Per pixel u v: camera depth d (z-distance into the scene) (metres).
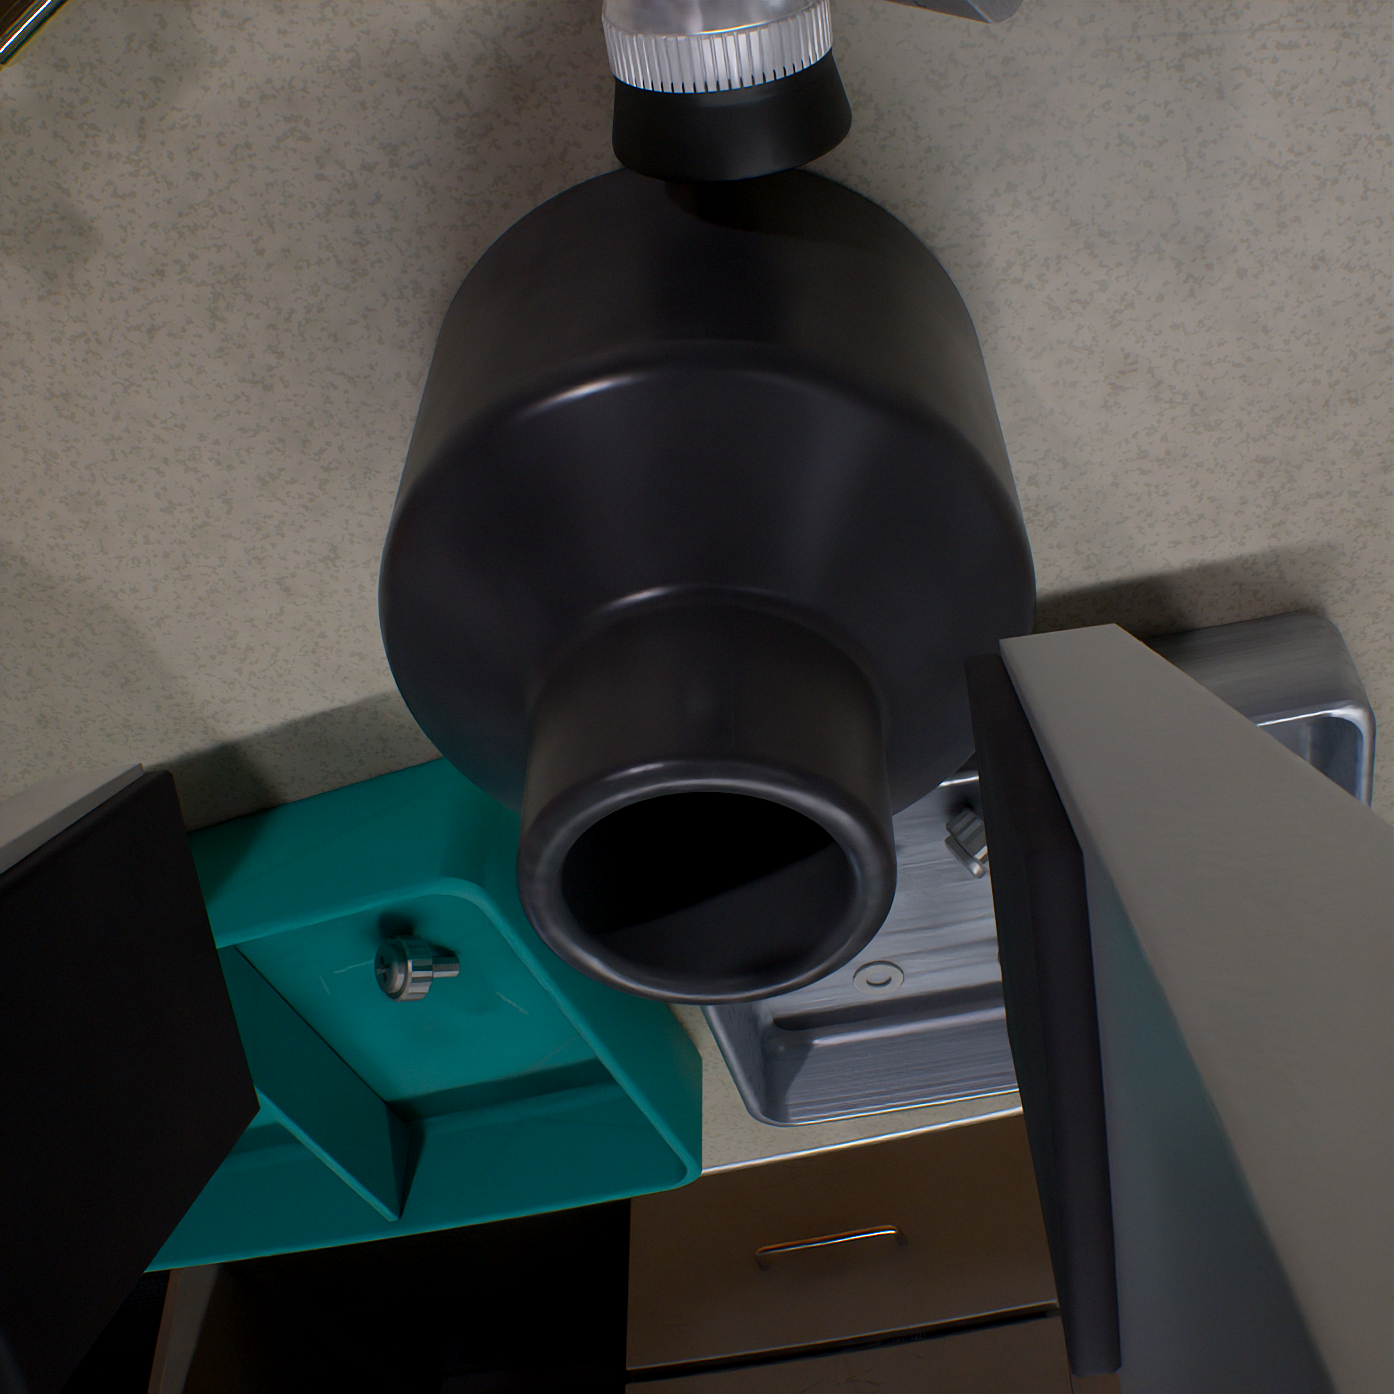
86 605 0.227
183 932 0.087
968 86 0.174
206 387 0.202
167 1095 0.082
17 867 0.073
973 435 0.160
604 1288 1.895
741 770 0.136
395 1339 2.018
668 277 0.159
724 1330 1.483
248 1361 1.845
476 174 0.182
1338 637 0.224
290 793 0.255
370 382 0.202
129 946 0.081
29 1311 0.065
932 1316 1.422
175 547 0.220
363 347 0.198
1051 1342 1.362
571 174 0.182
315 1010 0.290
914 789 0.182
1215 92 0.174
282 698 0.241
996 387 0.203
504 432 0.152
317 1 0.166
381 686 0.239
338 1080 0.297
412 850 0.234
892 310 0.165
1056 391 0.203
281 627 0.231
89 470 0.210
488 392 0.156
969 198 0.184
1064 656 0.077
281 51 0.170
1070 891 0.053
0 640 0.232
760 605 0.150
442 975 0.275
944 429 0.155
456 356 0.171
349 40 0.170
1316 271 0.190
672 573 0.150
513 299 0.168
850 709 0.148
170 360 0.199
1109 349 0.199
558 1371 1.869
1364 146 0.177
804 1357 1.460
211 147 0.178
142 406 0.204
